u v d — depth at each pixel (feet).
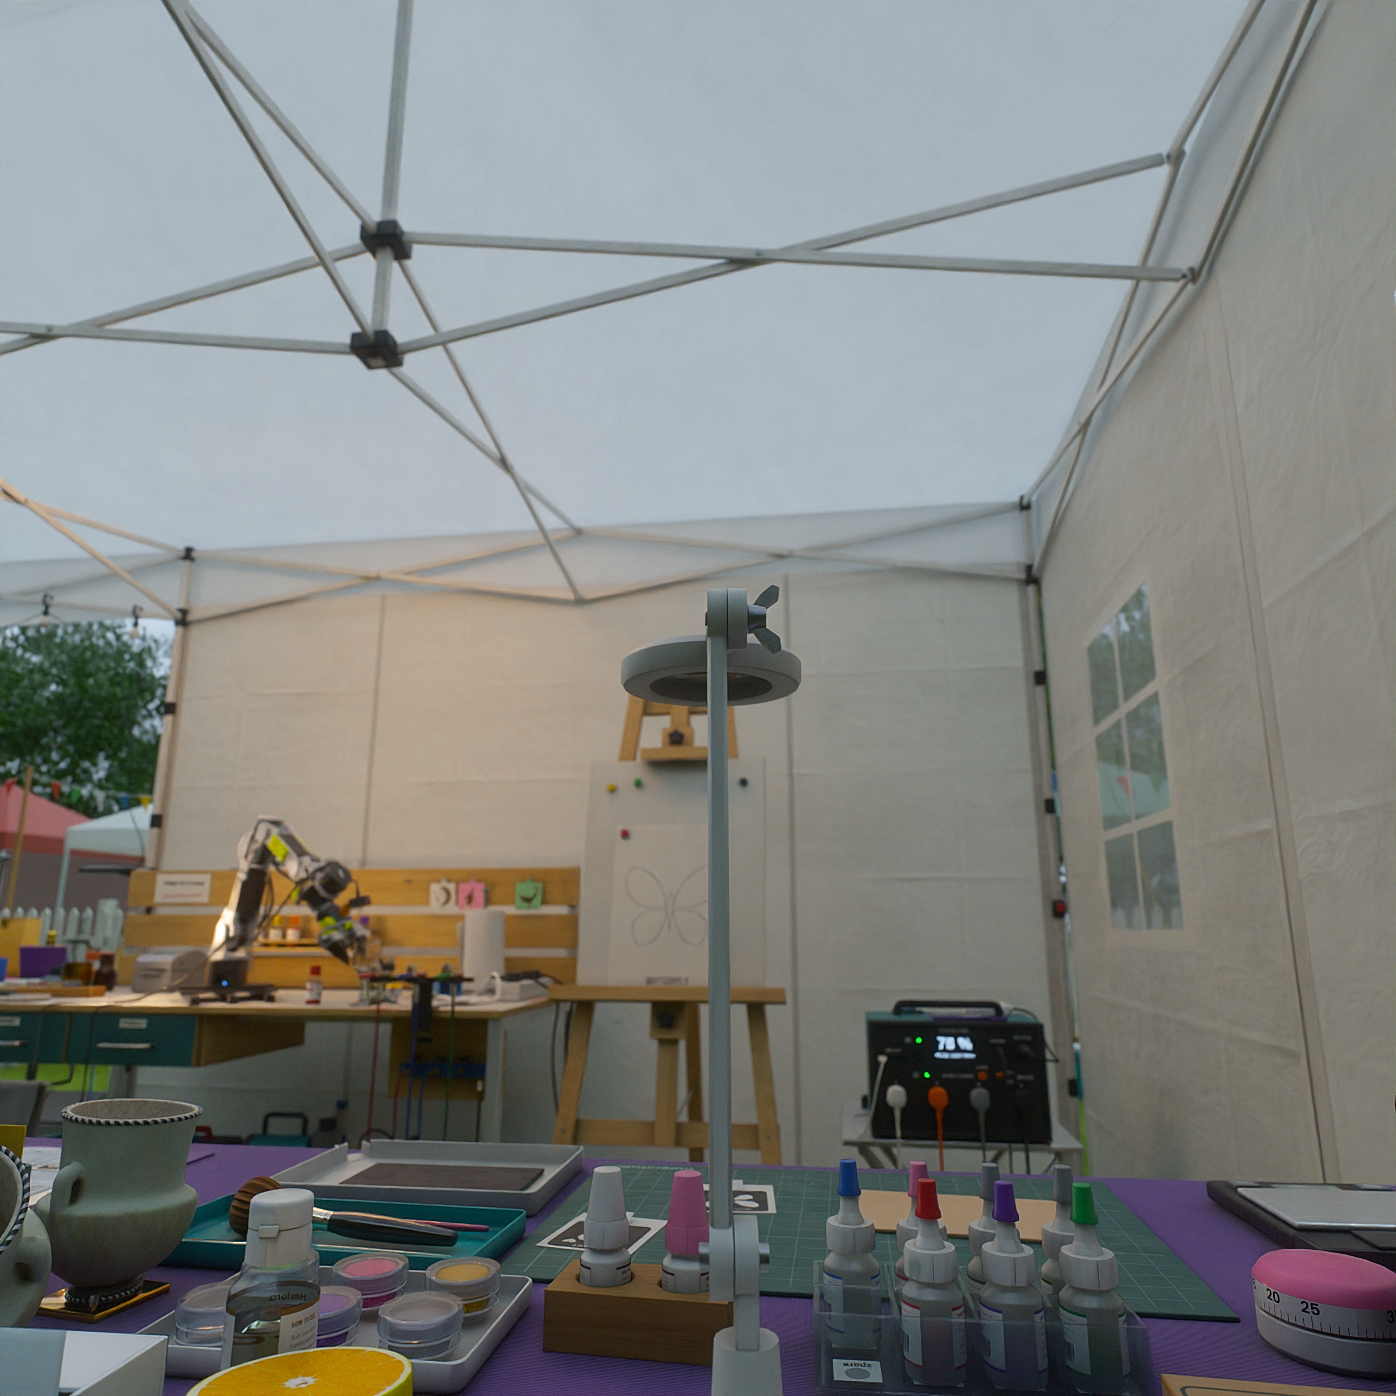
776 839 10.143
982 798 9.921
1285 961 4.839
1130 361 6.641
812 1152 9.424
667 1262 1.632
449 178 8.246
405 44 6.754
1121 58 5.437
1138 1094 7.368
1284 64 4.381
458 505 11.142
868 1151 6.709
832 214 7.540
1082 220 6.644
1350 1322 1.509
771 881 10.055
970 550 10.581
